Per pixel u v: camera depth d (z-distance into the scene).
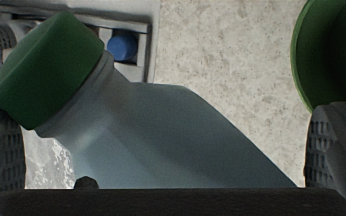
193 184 0.128
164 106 0.138
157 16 0.585
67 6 0.626
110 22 0.594
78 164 0.142
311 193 0.050
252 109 0.455
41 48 0.126
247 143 0.136
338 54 0.409
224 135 0.134
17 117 0.135
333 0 0.374
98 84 0.132
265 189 0.051
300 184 0.453
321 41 0.398
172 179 0.129
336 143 0.124
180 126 0.134
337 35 0.406
